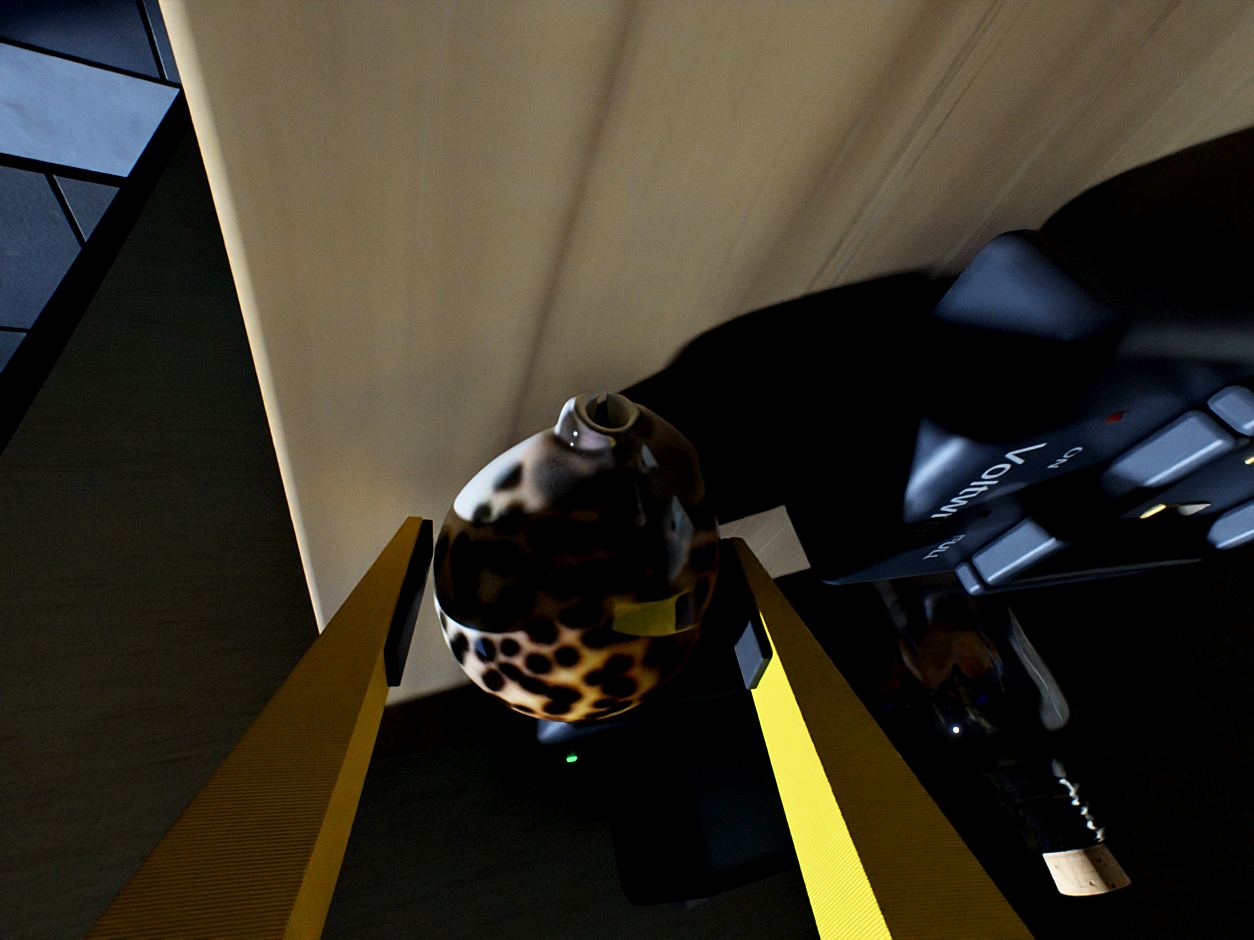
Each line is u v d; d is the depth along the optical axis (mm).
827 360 116
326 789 69
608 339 98
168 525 392
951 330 98
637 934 332
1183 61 81
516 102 66
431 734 285
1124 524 146
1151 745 322
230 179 65
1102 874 132
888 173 84
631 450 96
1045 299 83
